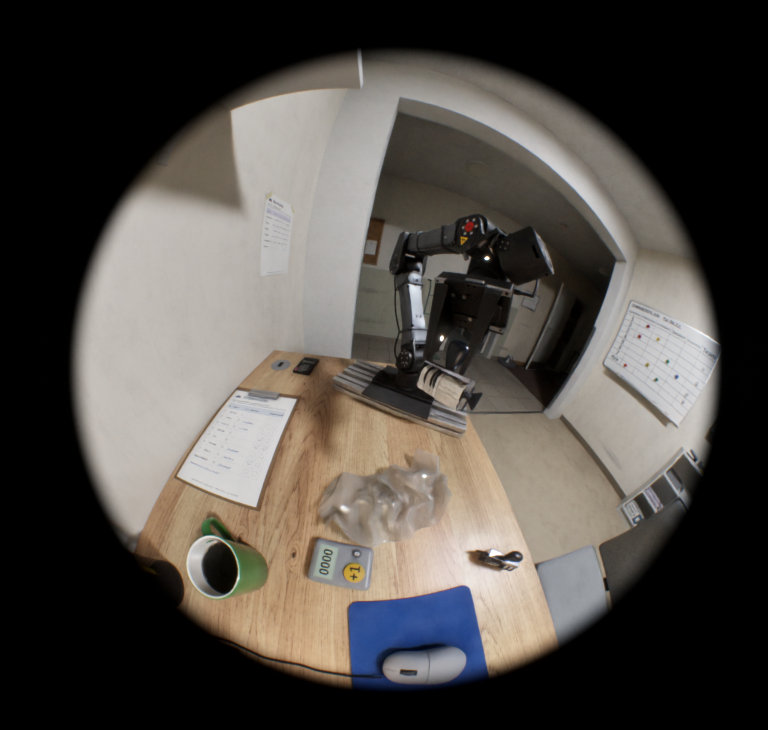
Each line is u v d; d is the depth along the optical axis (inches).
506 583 4.93
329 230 26.72
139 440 3.53
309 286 32.37
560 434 60.49
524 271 6.71
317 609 3.33
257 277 16.67
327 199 23.04
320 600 3.87
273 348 24.93
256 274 16.28
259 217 12.48
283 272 22.63
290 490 9.41
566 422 66.94
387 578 5.81
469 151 30.93
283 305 25.67
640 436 25.83
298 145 10.31
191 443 8.56
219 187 5.49
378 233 78.15
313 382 20.45
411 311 16.42
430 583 5.62
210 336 11.23
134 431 3.26
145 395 4.55
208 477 7.24
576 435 58.96
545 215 50.67
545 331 108.75
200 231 6.29
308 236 26.71
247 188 8.41
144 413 4.33
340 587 4.86
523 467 44.35
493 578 5.47
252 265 14.93
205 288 9.24
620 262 29.19
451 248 11.15
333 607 3.68
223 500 6.65
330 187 21.65
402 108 12.24
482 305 6.52
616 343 42.05
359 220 26.35
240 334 16.02
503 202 58.36
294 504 8.65
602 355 50.10
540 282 95.80
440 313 7.76
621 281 31.27
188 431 8.55
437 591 5.13
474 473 13.44
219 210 6.98
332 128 13.24
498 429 59.70
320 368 23.36
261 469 9.78
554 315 102.19
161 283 4.73
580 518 24.70
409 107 11.78
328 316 36.45
